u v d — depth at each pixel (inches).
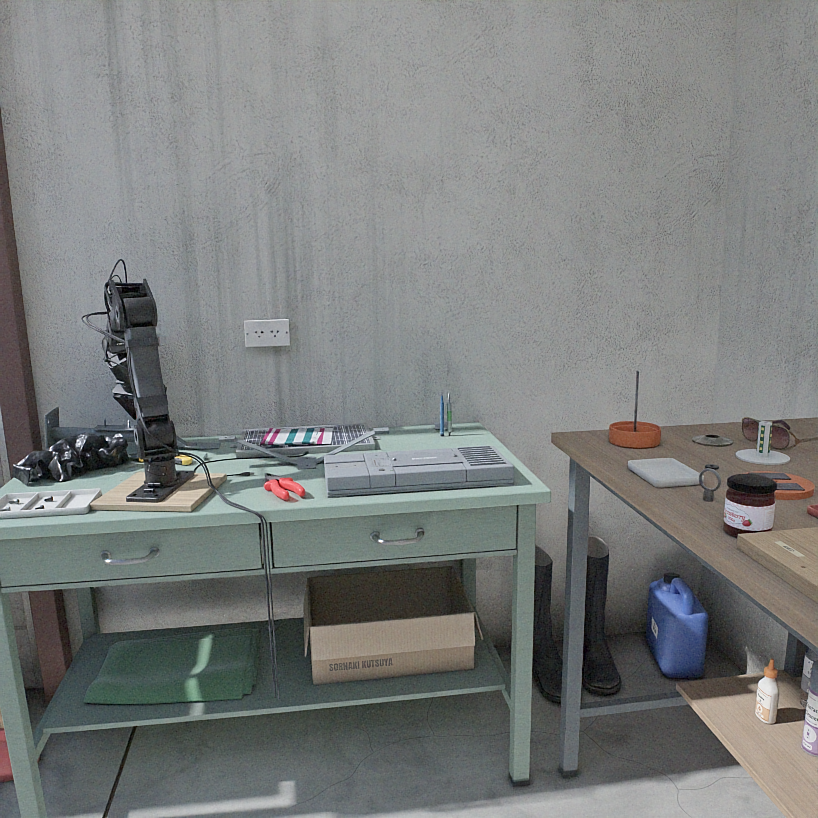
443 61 76.47
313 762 72.04
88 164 73.62
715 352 88.19
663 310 86.05
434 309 82.06
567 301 84.10
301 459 71.02
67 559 57.39
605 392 87.22
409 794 67.50
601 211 82.40
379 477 60.39
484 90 77.71
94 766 71.64
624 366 86.85
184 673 72.30
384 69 75.80
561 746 69.19
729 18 79.77
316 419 82.81
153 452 61.08
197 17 72.14
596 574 85.32
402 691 69.95
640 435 58.04
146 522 56.56
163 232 76.11
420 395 83.97
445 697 82.31
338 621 81.91
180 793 67.95
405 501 59.32
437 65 76.47
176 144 74.44
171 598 84.89
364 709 80.41
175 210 75.82
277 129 75.56
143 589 84.16
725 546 39.20
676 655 83.70
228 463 70.55
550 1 76.68
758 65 76.74
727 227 84.48
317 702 68.44
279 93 74.82
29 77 71.07
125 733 76.71
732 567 37.00
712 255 85.46
